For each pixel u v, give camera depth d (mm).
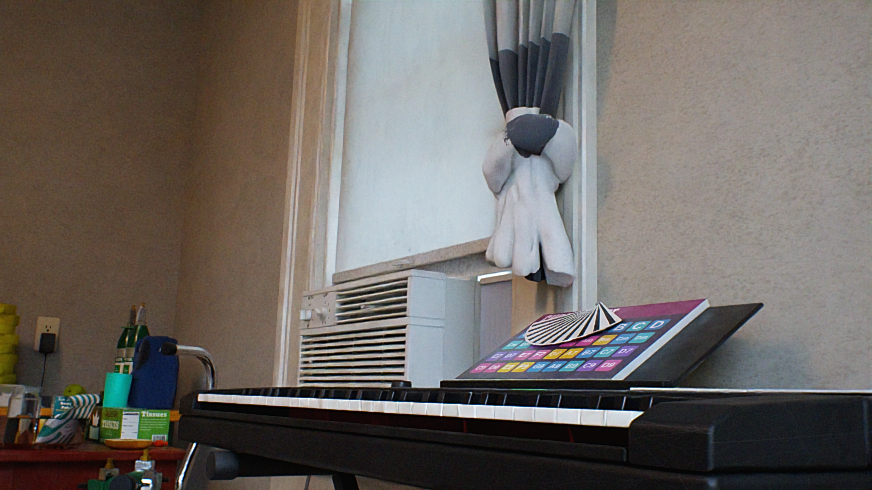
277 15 2563
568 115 1308
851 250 923
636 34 1248
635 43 1248
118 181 3015
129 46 3105
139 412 1977
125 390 2434
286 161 2346
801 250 974
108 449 1834
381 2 2042
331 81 2165
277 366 2137
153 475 1268
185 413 1193
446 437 647
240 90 2767
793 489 477
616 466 500
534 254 1209
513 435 807
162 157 3115
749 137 1055
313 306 1824
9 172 2820
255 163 2555
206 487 2543
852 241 923
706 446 446
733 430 455
